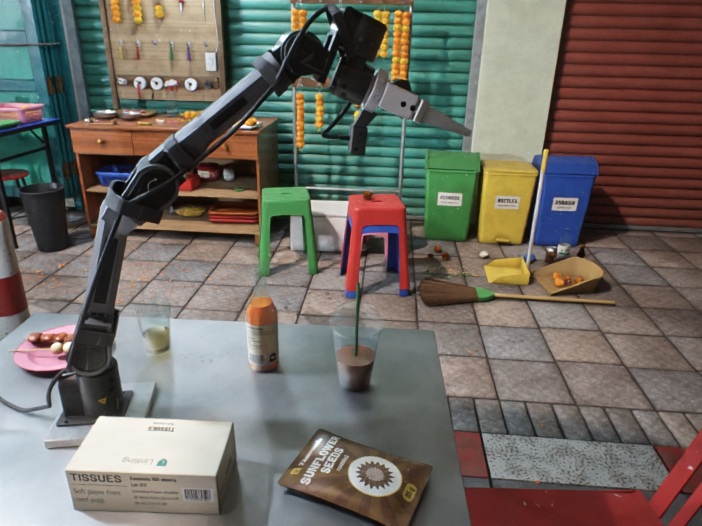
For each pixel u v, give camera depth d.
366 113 0.813
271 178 3.771
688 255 3.612
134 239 3.678
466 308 2.842
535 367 2.345
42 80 3.710
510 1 3.497
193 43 3.686
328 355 1.085
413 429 0.886
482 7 3.560
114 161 3.932
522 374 2.294
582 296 3.004
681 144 3.813
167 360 1.057
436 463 0.817
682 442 1.924
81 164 3.514
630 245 3.766
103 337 0.799
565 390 2.195
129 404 0.905
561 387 2.213
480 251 3.602
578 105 3.770
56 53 3.815
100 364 0.818
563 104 3.776
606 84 3.703
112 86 3.834
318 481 0.750
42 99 3.760
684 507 1.044
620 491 1.161
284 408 0.929
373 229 2.821
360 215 2.785
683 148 3.828
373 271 3.272
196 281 3.083
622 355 2.449
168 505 0.717
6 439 0.845
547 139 3.879
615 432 1.967
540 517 1.087
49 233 3.374
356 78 0.778
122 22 3.673
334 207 3.568
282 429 0.880
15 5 3.544
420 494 0.744
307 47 0.739
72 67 3.926
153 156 0.748
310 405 0.938
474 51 3.667
